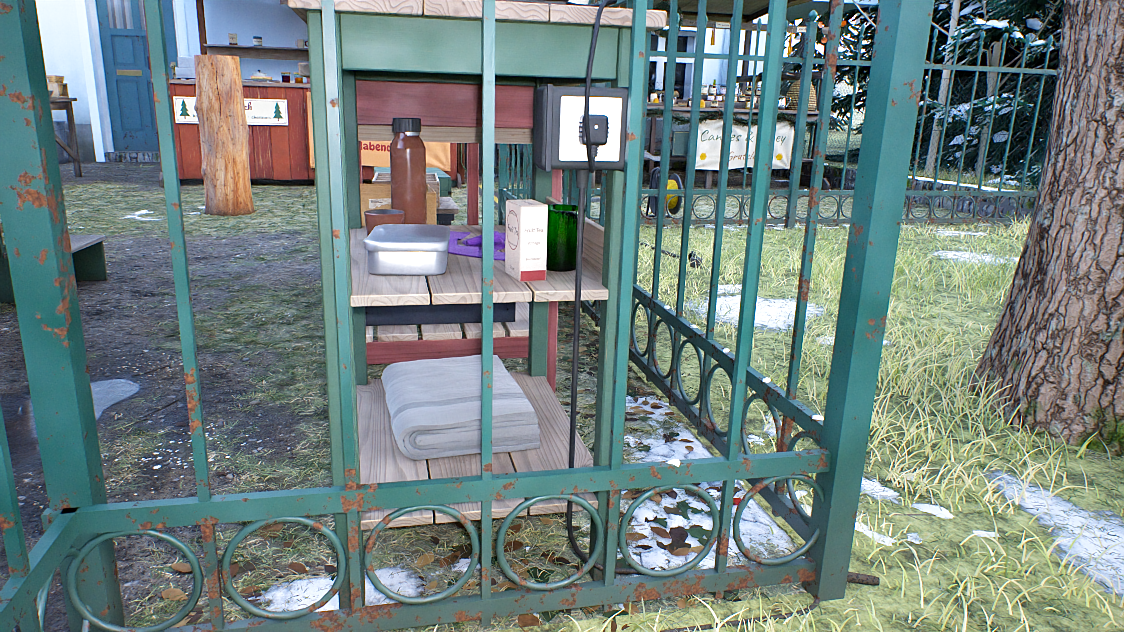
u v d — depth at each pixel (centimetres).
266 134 672.0
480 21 102.4
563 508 124.7
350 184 161.1
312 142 677.7
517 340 193.6
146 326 265.6
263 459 171.2
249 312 286.4
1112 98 179.3
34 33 86.8
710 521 151.0
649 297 216.8
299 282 334.9
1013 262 428.1
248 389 211.6
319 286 326.4
